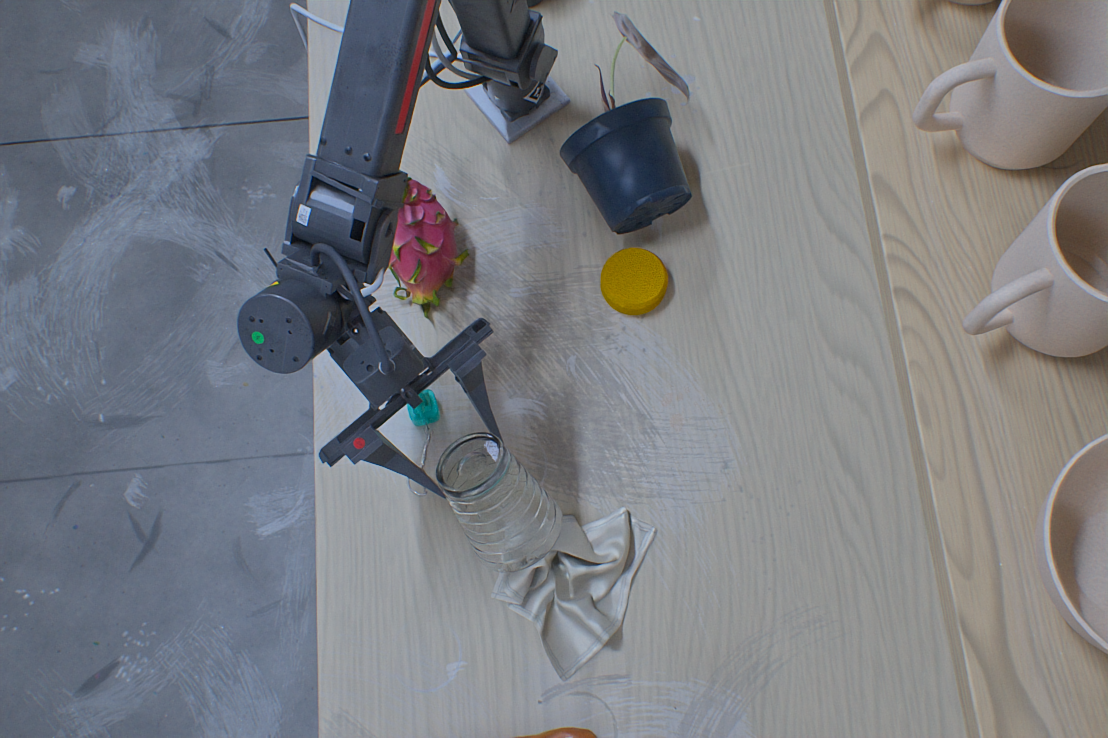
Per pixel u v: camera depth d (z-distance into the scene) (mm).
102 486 1906
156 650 1814
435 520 1004
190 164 2104
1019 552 596
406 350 747
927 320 640
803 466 1011
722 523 996
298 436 1926
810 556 985
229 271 2030
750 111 1131
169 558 1863
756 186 1104
